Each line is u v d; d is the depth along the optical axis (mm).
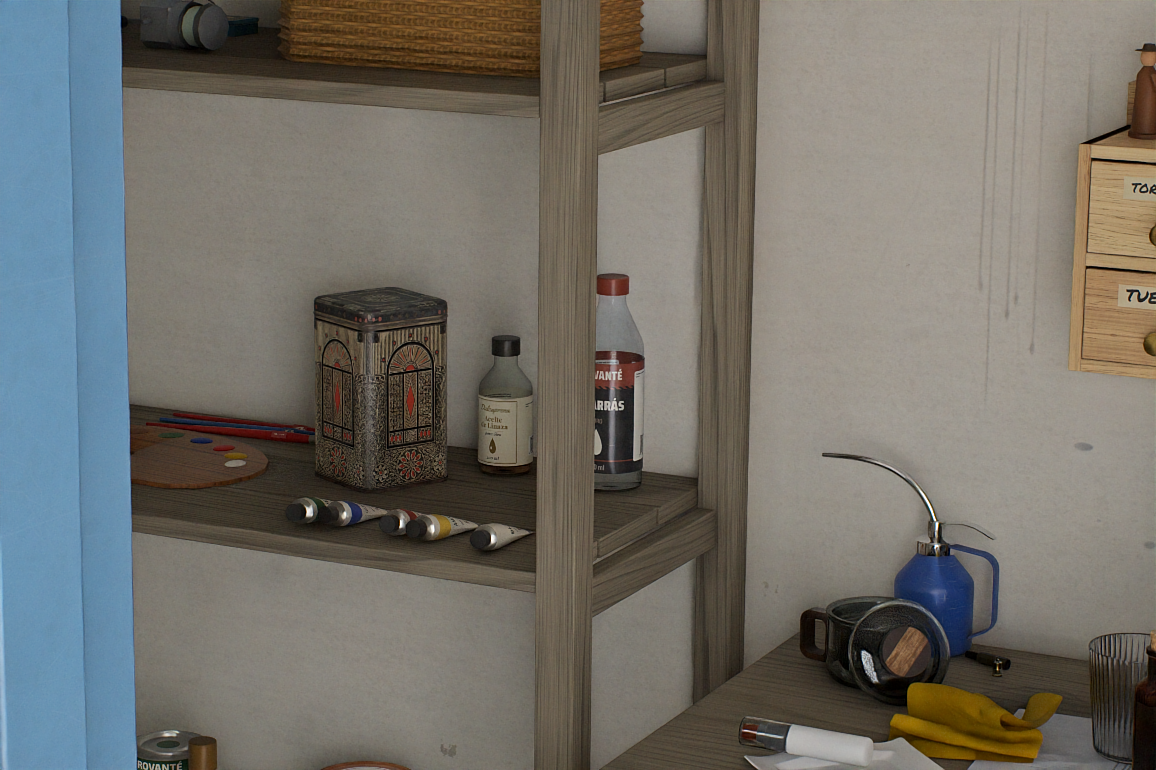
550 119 2607
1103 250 2643
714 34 2915
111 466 638
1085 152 2638
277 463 3093
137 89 3280
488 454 3042
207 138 3251
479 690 3228
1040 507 2900
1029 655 2908
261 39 3060
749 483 3036
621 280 2958
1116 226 2634
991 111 2847
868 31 2887
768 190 2966
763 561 3046
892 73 2884
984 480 2921
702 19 2963
